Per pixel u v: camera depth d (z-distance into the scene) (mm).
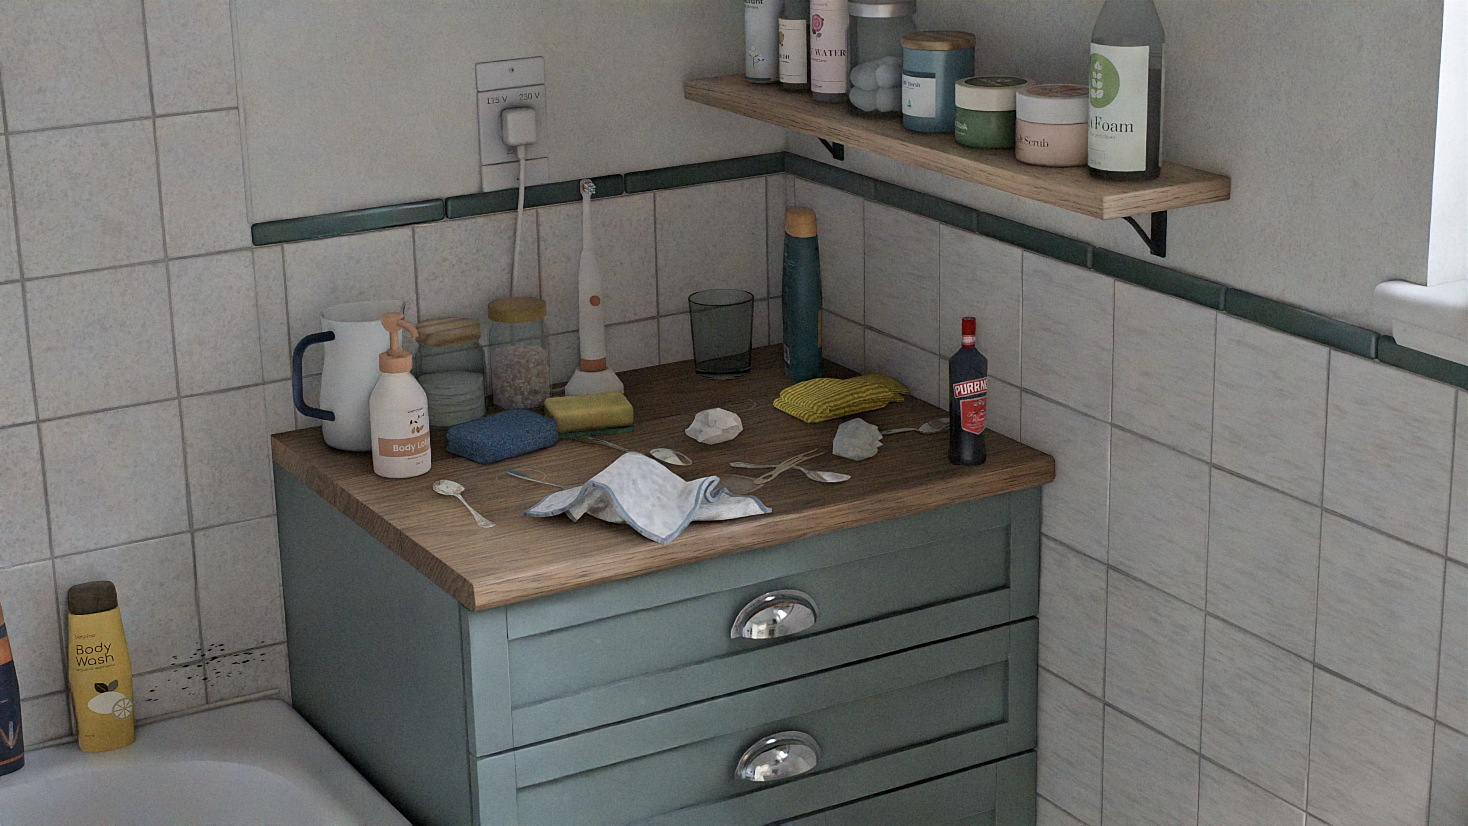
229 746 2674
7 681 2594
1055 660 2661
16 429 2586
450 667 2366
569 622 2367
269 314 2696
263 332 2698
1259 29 2229
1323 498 2248
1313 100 2184
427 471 2594
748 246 2985
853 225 2871
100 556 2667
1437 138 2065
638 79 2863
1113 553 2538
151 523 2687
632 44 2847
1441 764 2172
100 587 2625
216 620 2754
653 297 2936
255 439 2724
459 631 2331
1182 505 2427
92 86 2537
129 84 2556
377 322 2620
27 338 2570
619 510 2389
